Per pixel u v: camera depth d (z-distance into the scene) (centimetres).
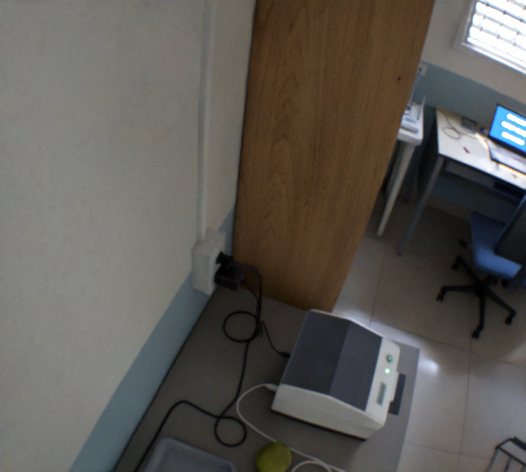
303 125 76.2
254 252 104.4
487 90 202.8
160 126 49.4
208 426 77.1
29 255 32.6
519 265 173.9
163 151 52.7
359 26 59.3
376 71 63.7
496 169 177.7
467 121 210.5
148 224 55.7
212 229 85.4
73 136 33.7
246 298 101.9
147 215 54.5
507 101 201.0
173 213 63.0
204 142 62.4
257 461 68.8
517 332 198.6
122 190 45.9
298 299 110.5
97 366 52.0
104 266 47.2
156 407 78.6
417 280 220.9
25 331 34.4
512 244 153.1
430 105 225.8
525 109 198.2
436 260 234.2
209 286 81.8
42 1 22.6
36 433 39.0
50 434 42.4
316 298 107.7
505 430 154.2
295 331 96.4
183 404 80.0
